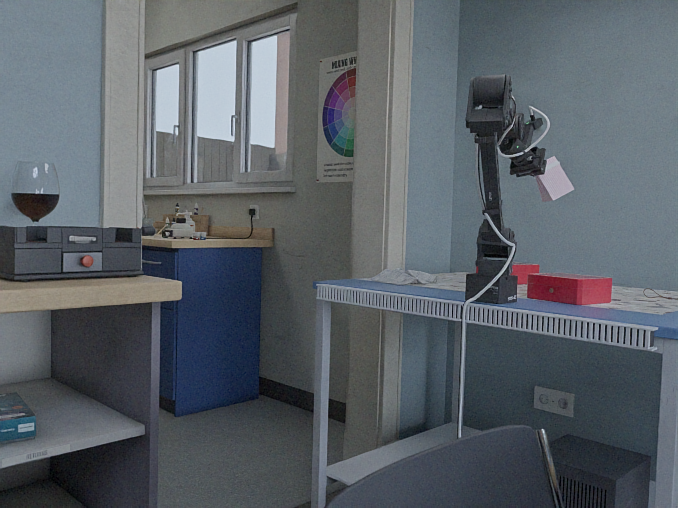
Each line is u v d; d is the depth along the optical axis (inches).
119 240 50.84
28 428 43.29
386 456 83.78
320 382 76.62
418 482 24.42
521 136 68.61
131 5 63.90
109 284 42.25
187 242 124.86
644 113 84.69
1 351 56.99
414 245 100.06
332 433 118.96
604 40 88.32
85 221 62.49
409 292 67.55
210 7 156.88
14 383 57.65
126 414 49.29
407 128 95.75
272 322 141.30
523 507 28.24
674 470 48.70
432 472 25.09
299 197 134.28
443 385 107.86
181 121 169.61
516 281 61.51
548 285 62.88
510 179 98.95
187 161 169.40
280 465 102.74
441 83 102.77
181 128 169.66
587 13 89.97
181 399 126.40
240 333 135.89
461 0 104.89
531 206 96.49
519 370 98.30
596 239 89.50
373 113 95.49
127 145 64.41
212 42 160.26
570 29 91.76
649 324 49.54
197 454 106.47
